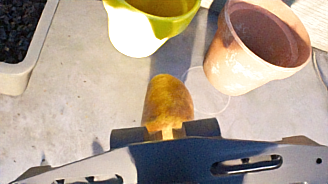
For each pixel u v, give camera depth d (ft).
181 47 1.328
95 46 1.192
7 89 0.925
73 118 1.033
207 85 1.278
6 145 0.922
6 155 0.908
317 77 1.517
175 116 0.914
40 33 0.828
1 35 0.964
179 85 1.034
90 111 1.064
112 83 1.142
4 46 0.995
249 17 1.235
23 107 0.994
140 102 1.143
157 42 1.097
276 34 1.233
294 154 0.419
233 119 1.242
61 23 1.191
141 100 1.148
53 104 1.032
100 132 1.041
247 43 1.336
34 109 1.003
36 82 1.048
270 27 1.238
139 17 0.924
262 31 1.267
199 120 0.567
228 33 1.012
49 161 0.943
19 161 0.913
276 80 1.425
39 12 1.069
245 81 1.138
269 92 1.374
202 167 0.421
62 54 1.130
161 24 0.945
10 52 0.932
